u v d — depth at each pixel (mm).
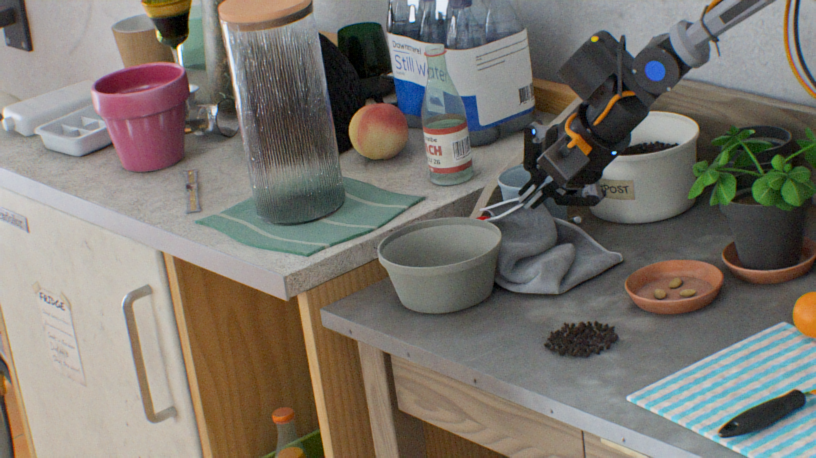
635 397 2087
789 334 2171
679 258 2411
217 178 2774
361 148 2724
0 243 3104
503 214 2435
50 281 3005
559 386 2144
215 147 2897
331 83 2778
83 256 2886
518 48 2737
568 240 2483
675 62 2201
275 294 2449
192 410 2801
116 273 2821
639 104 2273
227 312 2768
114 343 2905
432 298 2344
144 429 2927
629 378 2139
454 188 2616
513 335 2277
